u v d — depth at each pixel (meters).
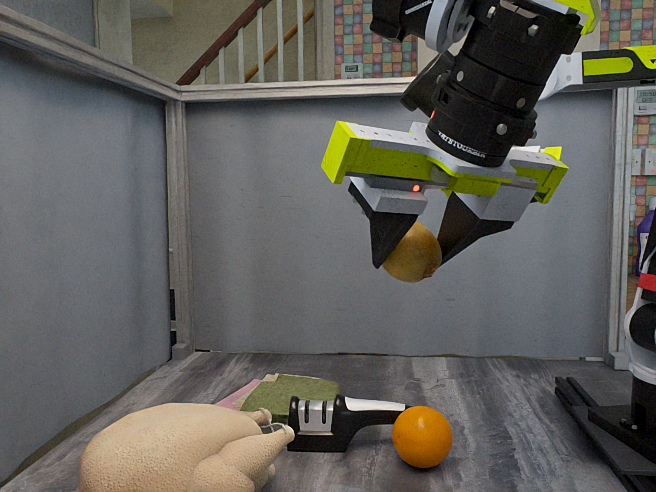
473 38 0.346
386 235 0.398
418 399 0.954
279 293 1.227
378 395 0.975
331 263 1.212
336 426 0.763
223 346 1.250
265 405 0.885
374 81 1.118
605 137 1.120
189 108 1.216
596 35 1.611
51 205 0.825
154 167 1.147
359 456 0.756
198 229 1.240
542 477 0.695
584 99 1.118
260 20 3.204
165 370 1.127
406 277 0.427
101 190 0.949
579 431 0.822
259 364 1.157
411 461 0.703
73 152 0.877
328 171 0.362
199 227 1.239
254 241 1.229
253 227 1.226
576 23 0.331
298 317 1.223
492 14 0.320
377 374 1.084
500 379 1.046
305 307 1.218
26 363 0.764
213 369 1.129
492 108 0.347
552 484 0.678
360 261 1.205
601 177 1.130
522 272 1.169
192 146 1.223
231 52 4.096
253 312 1.247
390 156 0.362
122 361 1.012
